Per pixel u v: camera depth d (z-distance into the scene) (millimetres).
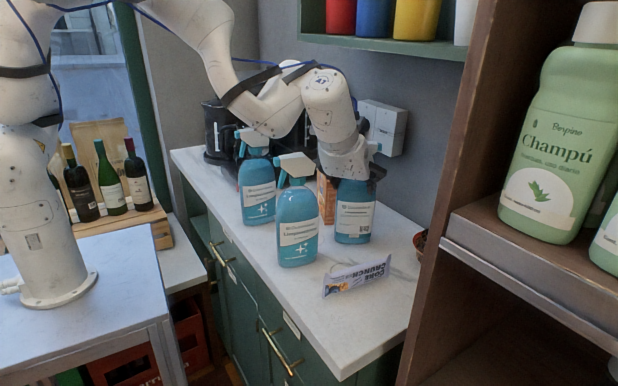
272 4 1282
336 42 688
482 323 613
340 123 547
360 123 675
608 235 282
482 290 543
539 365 590
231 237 889
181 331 1356
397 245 828
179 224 1553
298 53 1213
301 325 624
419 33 584
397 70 855
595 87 265
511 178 339
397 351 622
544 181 311
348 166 654
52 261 597
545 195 313
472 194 393
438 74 760
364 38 649
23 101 492
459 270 460
